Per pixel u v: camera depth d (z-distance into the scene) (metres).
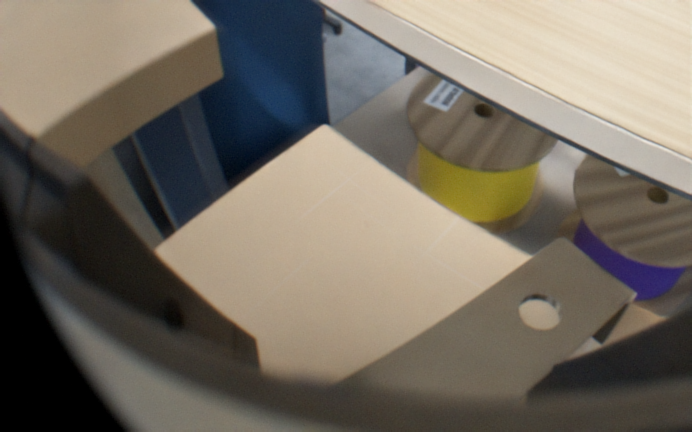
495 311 0.100
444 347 0.088
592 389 0.073
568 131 0.213
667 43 0.181
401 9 0.227
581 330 0.101
